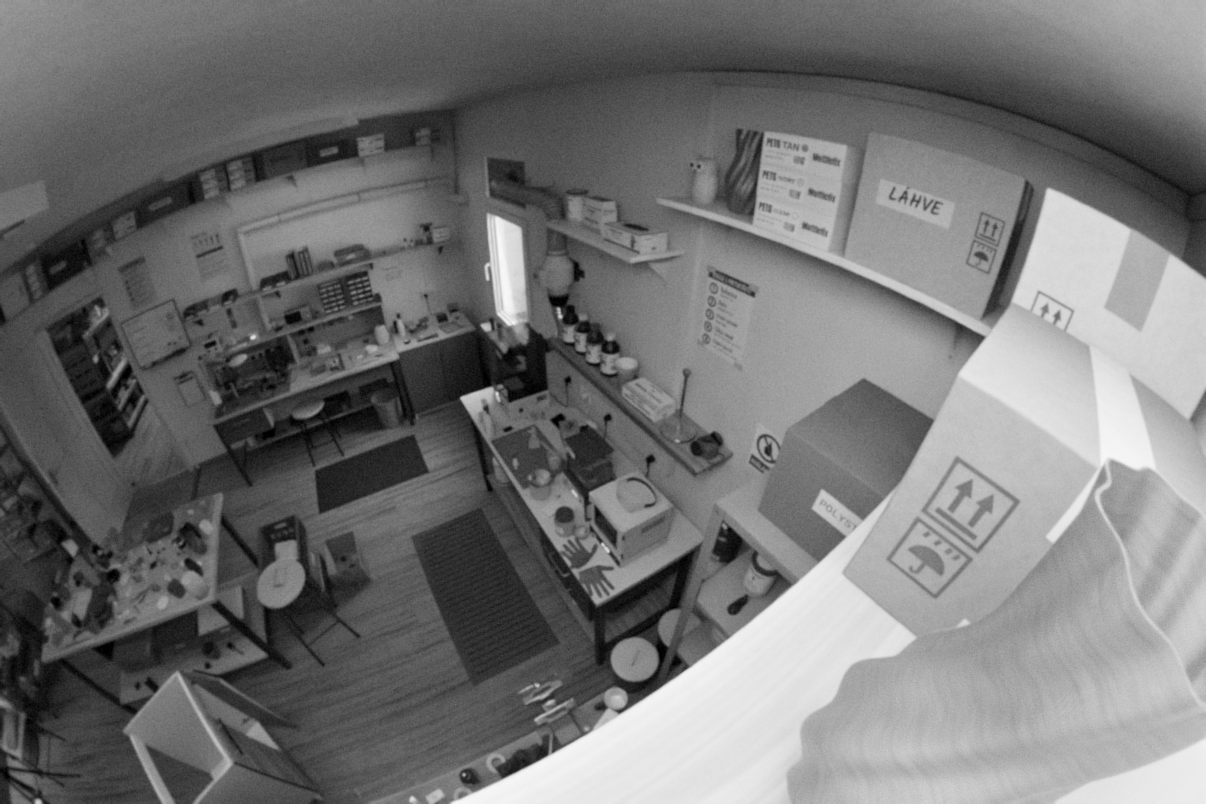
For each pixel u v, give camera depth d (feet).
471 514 10.107
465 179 10.640
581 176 6.045
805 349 3.911
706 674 0.767
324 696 6.140
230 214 7.987
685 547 6.231
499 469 9.712
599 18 1.780
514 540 9.598
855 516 2.305
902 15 0.968
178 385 8.932
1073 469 0.443
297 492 10.178
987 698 0.250
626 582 5.740
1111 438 0.450
